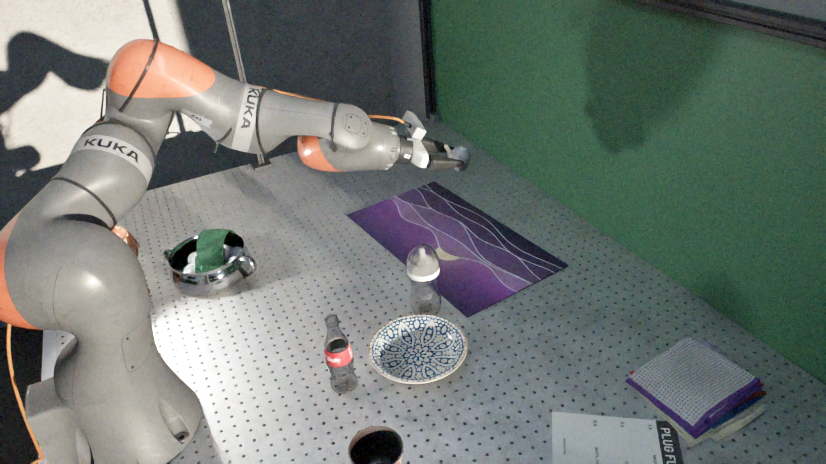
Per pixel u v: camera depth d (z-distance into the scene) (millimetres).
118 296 944
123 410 1041
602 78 1434
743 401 1090
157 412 1085
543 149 1739
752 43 1064
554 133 1669
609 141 1477
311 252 1632
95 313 931
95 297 921
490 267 1510
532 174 1829
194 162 2722
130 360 1015
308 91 2786
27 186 2483
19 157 2422
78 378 999
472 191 1834
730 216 1216
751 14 1017
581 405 1139
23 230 939
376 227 1704
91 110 2452
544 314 1356
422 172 1960
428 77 2221
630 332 1287
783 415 1082
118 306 948
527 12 1619
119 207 1073
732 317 1287
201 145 2700
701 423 1058
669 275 1424
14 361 2516
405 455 1078
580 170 1613
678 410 1088
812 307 1108
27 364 2495
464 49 1976
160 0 2372
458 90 2095
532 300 1398
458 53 2019
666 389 1119
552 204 1737
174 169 2699
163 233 1774
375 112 2973
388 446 1056
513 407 1148
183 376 1284
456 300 1415
